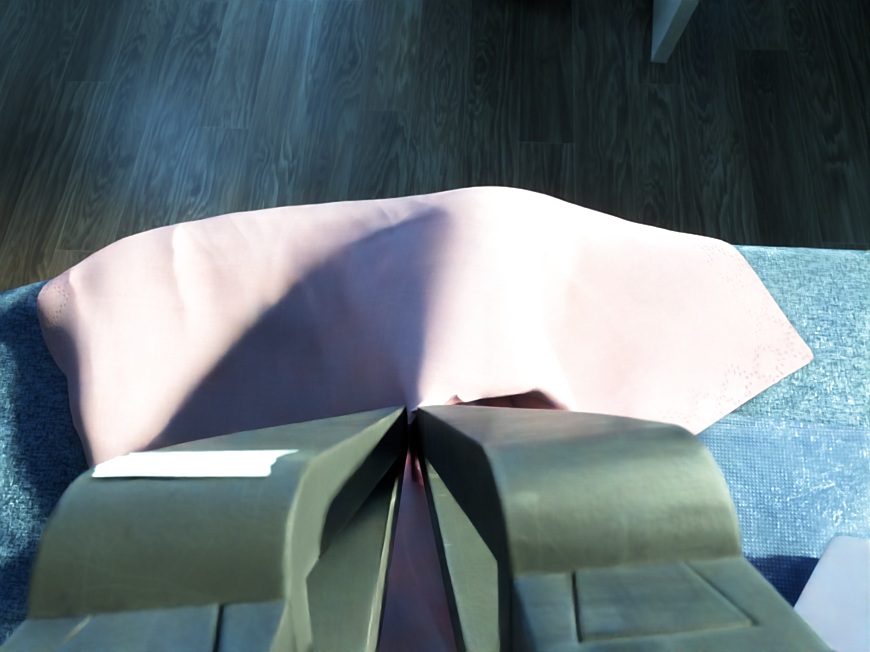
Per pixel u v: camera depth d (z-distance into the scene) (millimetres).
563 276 180
